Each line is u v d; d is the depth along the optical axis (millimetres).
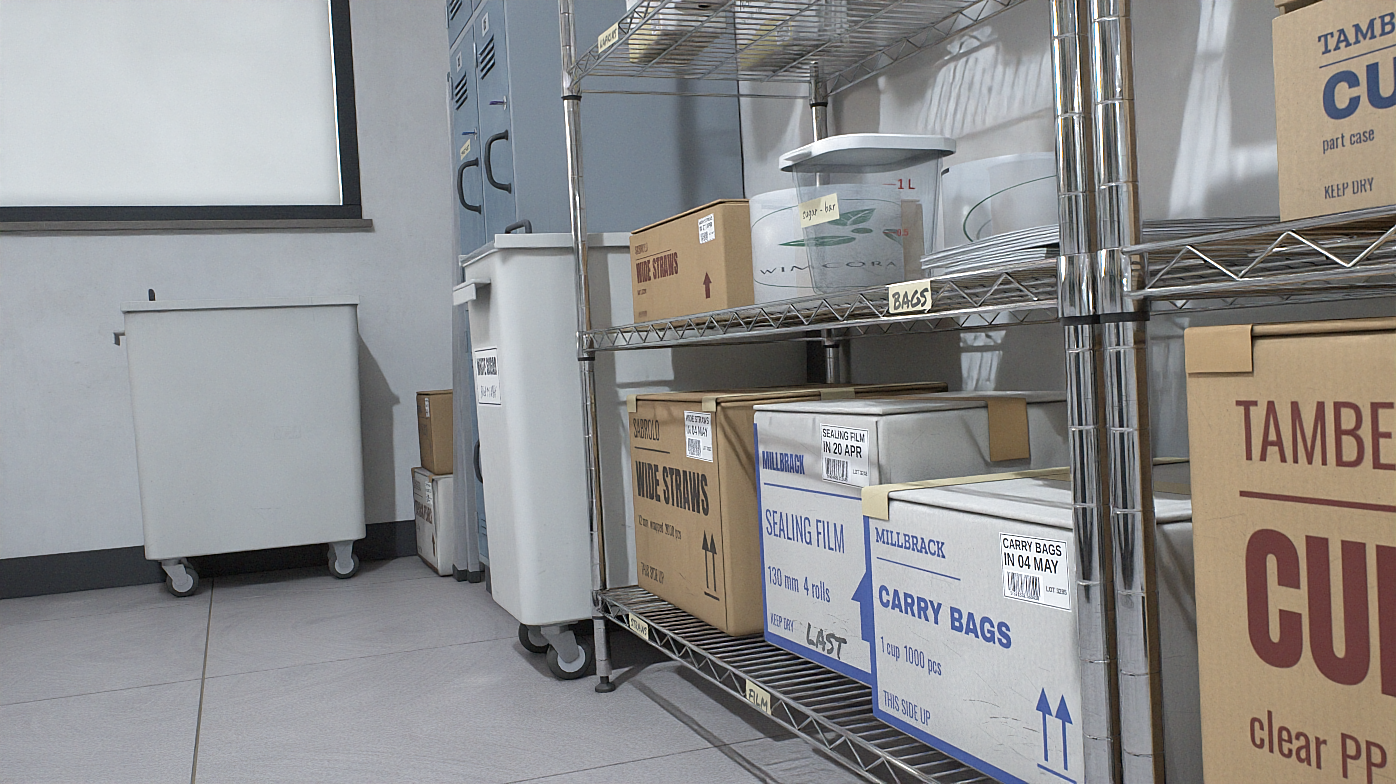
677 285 1690
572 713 1789
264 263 3312
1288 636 647
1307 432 628
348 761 1621
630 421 1872
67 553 3138
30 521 3113
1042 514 899
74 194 3219
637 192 2329
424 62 3463
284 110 3407
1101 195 746
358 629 2474
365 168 3406
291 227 3314
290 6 3411
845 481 1271
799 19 1780
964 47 1682
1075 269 774
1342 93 650
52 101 3199
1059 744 884
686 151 2364
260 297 3309
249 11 3372
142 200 3278
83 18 3224
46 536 3126
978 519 966
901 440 1209
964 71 1686
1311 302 1142
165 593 3039
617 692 1891
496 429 2008
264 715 1869
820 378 2155
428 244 3469
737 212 1546
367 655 2237
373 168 3414
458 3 2656
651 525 1801
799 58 1860
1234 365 668
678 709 1780
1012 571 923
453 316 2956
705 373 2021
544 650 2177
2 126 3158
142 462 2904
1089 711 787
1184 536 866
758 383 2056
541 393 1922
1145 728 746
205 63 3332
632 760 1562
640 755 1580
